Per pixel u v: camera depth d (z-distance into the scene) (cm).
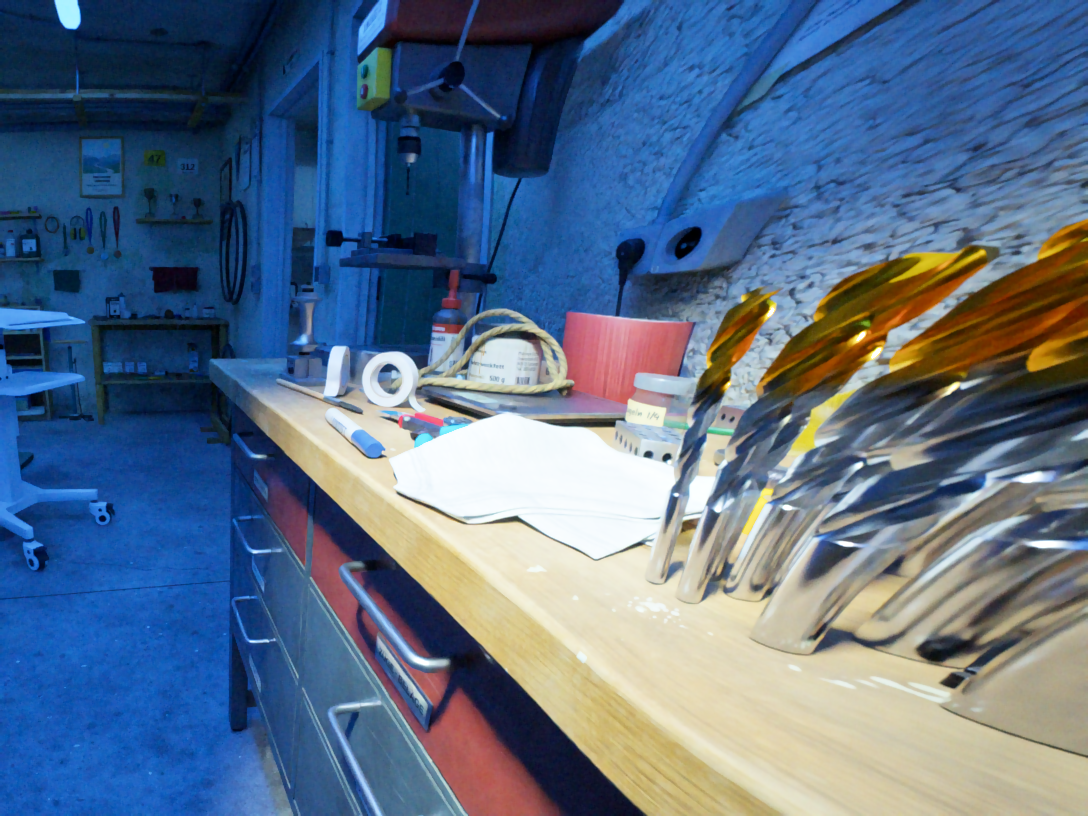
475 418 59.7
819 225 67.5
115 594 200.1
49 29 269.6
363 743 53.4
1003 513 25.4
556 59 85.6
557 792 26.6
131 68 317.3
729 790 15.4
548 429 41.5
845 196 66.8
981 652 20.4
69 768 125.8
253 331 363.2
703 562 22.4
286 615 79.2
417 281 212.4
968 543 19.8
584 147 92.0
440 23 79.2
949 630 20.2
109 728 138.4
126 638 174.8
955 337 20.2
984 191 62.2
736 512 23.8
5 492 237.8
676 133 79.5
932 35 66.9
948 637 20.3
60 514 271.7
